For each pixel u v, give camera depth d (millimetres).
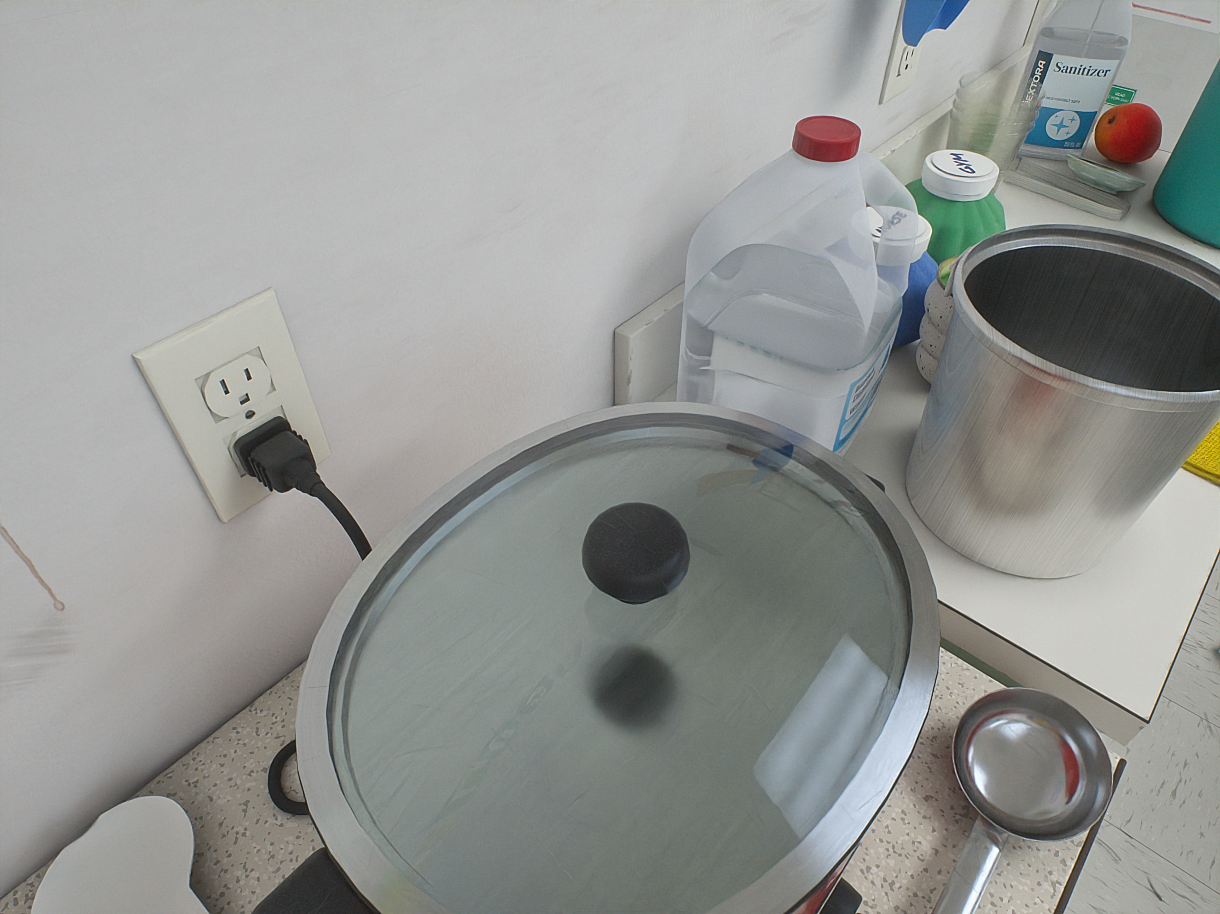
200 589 449
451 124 431
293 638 528
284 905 297
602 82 505
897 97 868
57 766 431
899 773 302
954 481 570
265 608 495
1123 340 597
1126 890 1266
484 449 592
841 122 546
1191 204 907
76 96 295
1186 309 553
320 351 435
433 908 264
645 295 664
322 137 377
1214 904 1252
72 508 369
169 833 445
